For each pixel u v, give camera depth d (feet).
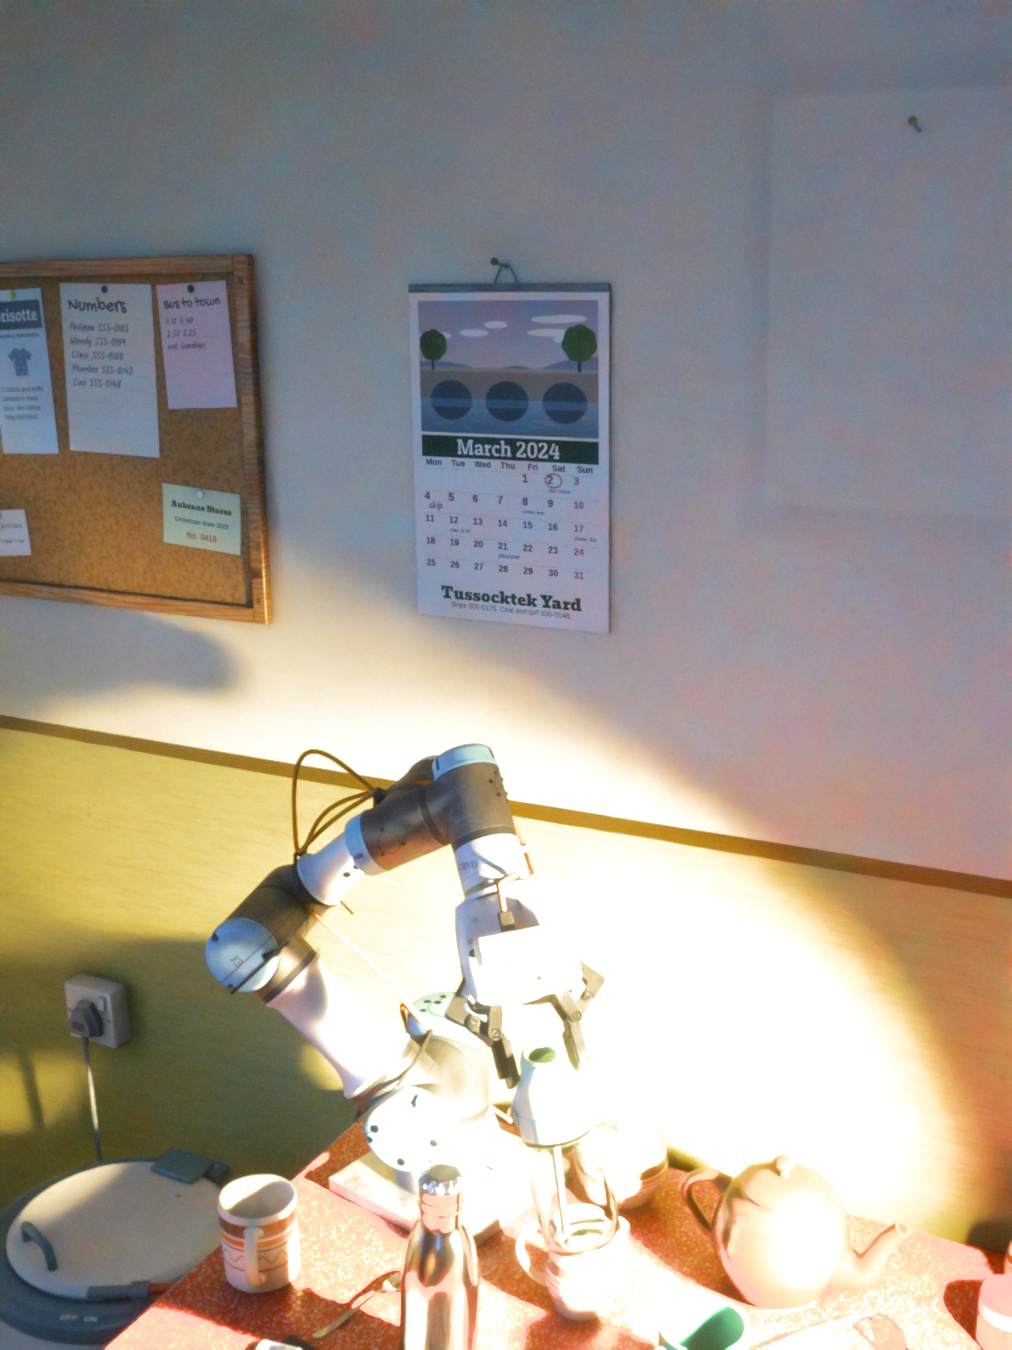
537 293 5.202
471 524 5.548
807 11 4.570
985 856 4.962
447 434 5.502
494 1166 5.424
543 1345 4.777
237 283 5.728
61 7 5.858
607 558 5.325
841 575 4.960
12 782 7.057
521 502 5.429
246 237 5.717
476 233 5.270
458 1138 5.428
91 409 6.242
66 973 7.208
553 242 5.145
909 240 4.599
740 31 4.679
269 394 5.842
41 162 6.089
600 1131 5.529
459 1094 5.117
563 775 5.643
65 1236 6.067
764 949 5.428
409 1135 4.965
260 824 6.399
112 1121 7.320
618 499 5.267
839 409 4.829
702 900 5.498
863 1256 4.787
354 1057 5.020
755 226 4.810
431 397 5.496
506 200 5.187
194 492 6.094
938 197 4.529
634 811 5.540
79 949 7.123
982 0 4.333
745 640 5.174
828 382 4.825
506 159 5.150
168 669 6.428
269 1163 6.880
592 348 5.158
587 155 5.012
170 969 6.868
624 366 5.136
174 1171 6.481
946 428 4.687
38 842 7.074
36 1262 5.917
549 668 5.560
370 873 4.822
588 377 5.191
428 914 6.098
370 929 6.258
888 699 4.988
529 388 5.305
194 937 6.746
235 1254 5.008
